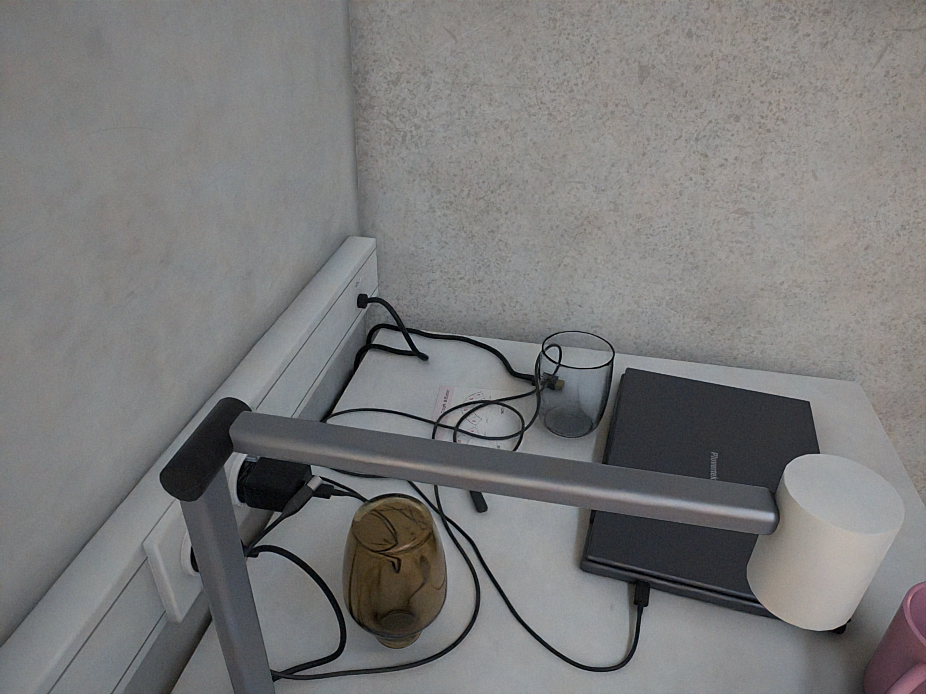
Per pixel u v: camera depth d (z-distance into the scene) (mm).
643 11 722
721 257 847
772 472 678
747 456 698
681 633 545
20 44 334
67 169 379
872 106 726
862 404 822
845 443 757
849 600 243
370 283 867
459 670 514
